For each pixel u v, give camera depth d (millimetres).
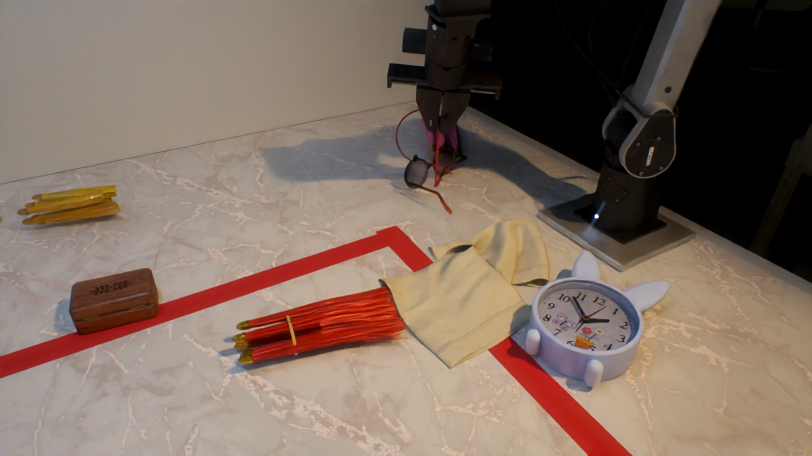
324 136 1023
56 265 679
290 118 1057
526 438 477
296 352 538
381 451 465
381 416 495
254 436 476
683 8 589
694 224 782
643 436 480
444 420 492
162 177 878
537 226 767
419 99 733
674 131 640
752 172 2474
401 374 537
